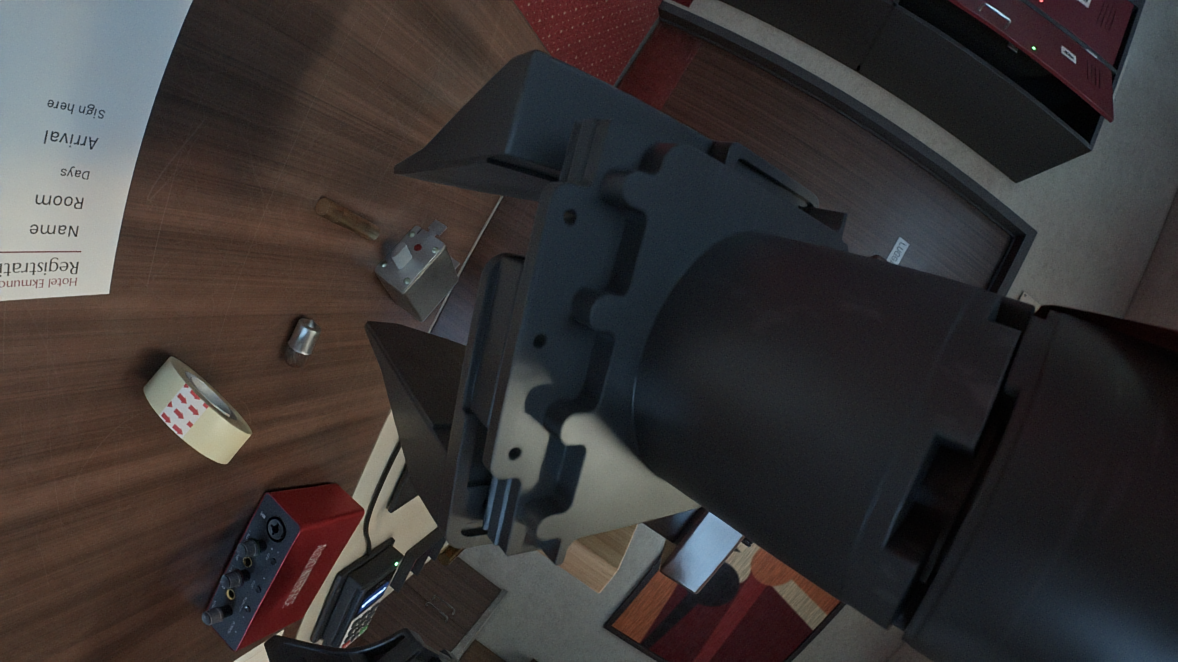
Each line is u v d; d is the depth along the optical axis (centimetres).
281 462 32.5
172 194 15.3
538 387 8.1
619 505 9.6
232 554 31.6
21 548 13.9
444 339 15.6
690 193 8.1
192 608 29.2
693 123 215.1
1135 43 142.8
